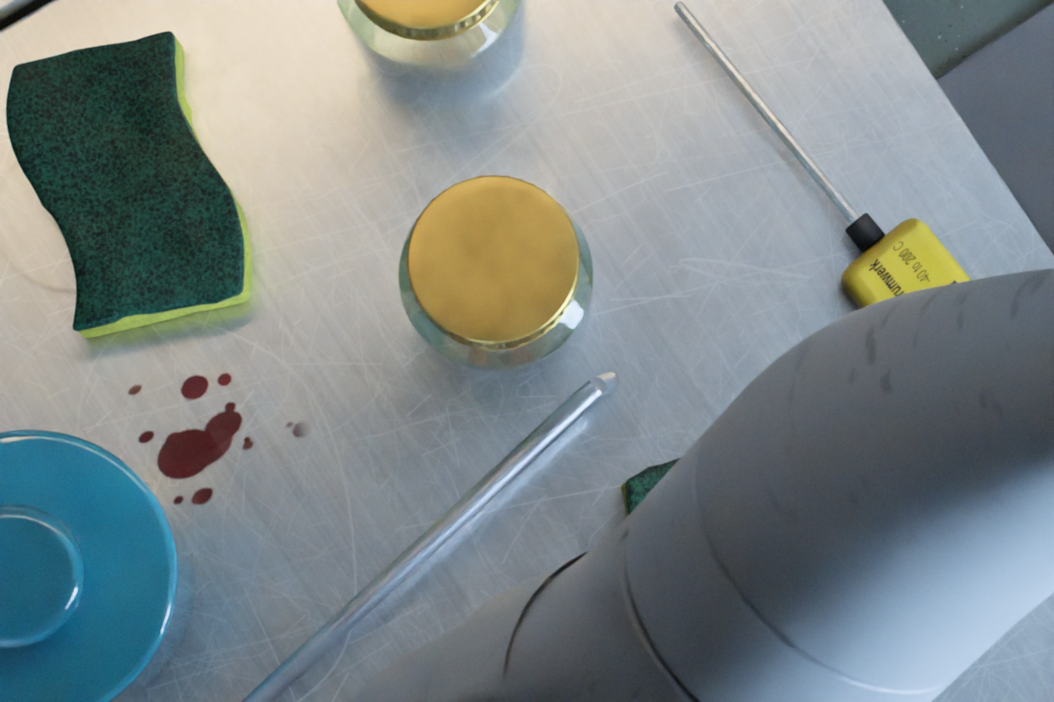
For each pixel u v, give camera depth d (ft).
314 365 3.216
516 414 3.240
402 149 3.277
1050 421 1.405
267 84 3.268
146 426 3.176
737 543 1.533
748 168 3.334
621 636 1.608
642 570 1.600
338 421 3.209
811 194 3.340
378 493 3.200
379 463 3.207
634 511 1.667
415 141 3.281
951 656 1.554
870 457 1.471
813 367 1.530
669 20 3.353
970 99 6.418
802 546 1.505
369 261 3.248
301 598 3.166
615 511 3.236
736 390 3.283
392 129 3.280
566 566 1.820
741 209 3.324
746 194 3.328
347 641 3.165
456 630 1.753
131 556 2.863
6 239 3.191
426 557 3.125
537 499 3.226
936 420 1.447
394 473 3.207
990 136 6.409
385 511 3.198
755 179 3.333
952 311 1.492
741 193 3.327
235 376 3.201
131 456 3.167
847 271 3.275
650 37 3.346
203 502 3.168
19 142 3.128
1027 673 3.272
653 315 3.285
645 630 1.598
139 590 2.858
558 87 3.318
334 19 3.294
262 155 3.252
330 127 3.270
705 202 3.319
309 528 3.182
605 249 3.291
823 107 3.362
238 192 3.240
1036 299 1.459
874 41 3.386
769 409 1.538
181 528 3.148
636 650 1.597
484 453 3.226
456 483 3.215
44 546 2.783
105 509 2.867
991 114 6.419
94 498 2.867
